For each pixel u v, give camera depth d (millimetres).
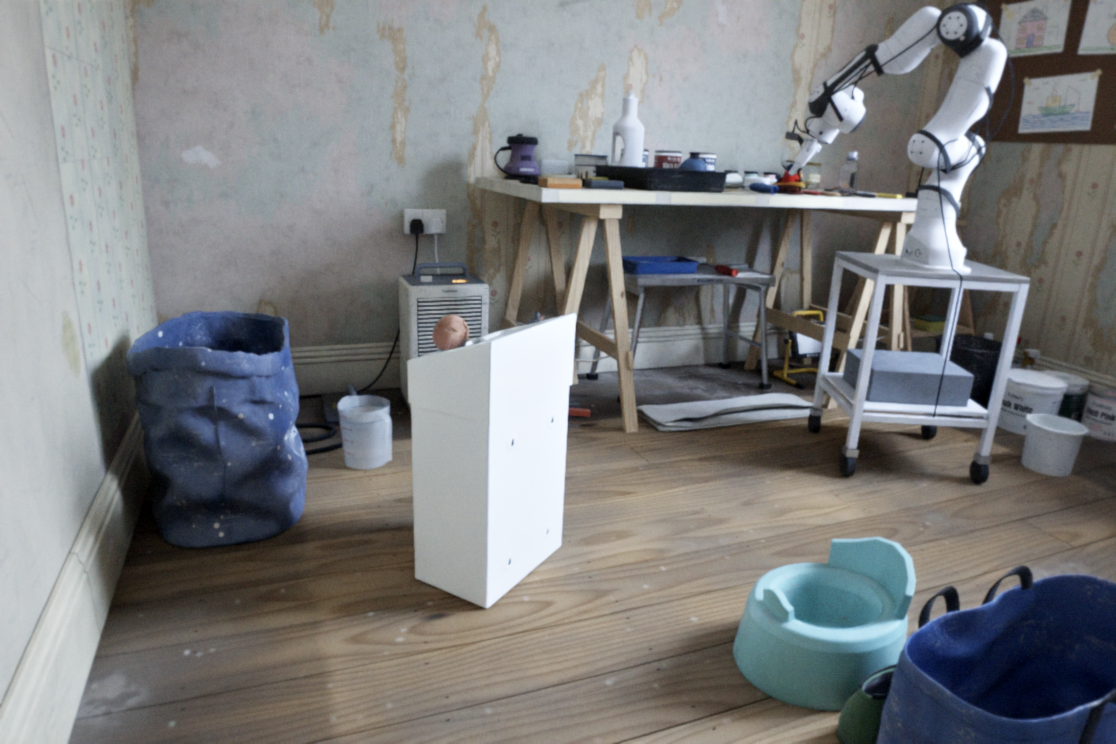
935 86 3262
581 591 1513
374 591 1478
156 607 1385
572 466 2116
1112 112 2558
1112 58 2538
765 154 3029
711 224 3031
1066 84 2707
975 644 1006
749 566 1631
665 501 1925
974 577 1614
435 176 2552
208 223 2324
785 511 1896
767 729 1156
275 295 2468
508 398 1348
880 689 1173
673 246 2994
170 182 2247
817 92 2130
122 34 2005
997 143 3014
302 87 2309
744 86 2899
